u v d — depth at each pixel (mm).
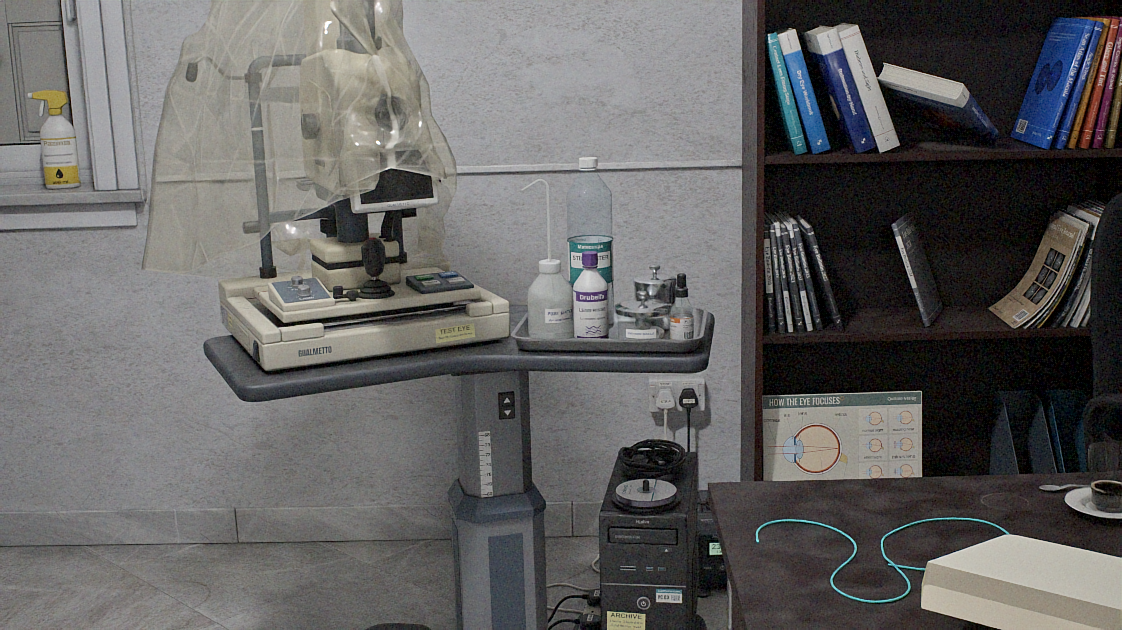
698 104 3381
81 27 3323
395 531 3645
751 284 3267
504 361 2413
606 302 2425
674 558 2602
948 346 3496
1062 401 3519
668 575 2612
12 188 3516
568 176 3426
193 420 3588
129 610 3264
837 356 3503
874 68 3325
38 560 3569
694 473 2819
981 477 1911
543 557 2672
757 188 3129
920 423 3351
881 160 3116
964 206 3407
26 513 3640
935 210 3410
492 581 2630
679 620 2632
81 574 3476
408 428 3590
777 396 3342
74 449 3610
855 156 3114
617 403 3571
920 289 3275
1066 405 3522
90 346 3540
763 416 3346
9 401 3578
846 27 3130
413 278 2524
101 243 3473
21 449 3611
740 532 1746
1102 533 1704
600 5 3323
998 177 3388
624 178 3427
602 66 3359
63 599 3330
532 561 2642
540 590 2675
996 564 1427
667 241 3465
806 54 3318
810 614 1512
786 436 3351
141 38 3347
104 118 3365
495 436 2584
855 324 3310
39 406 3581
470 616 2657
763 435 3350
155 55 3357
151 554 3595
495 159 3416
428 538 3650
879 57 3318
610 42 3345
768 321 3244
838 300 3467
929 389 3524
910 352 3500
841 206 3409
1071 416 3529
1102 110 3101
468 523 2606
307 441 3601
